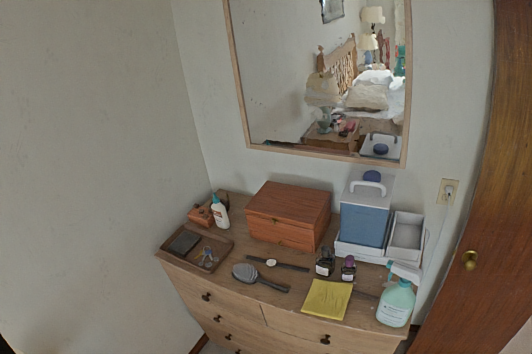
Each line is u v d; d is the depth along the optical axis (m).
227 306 0.982
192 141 1.323
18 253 0.581
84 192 0.833
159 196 1.162
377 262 0.887
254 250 1.043
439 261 1.073
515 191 0.681
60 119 0.734
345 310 0.765
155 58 1.064
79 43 0.754
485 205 0.747
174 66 1.164
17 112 0.591
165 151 1.176
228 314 1.026
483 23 0.639
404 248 0.824
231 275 0.945
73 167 0.791
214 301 1.013
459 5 0.653
